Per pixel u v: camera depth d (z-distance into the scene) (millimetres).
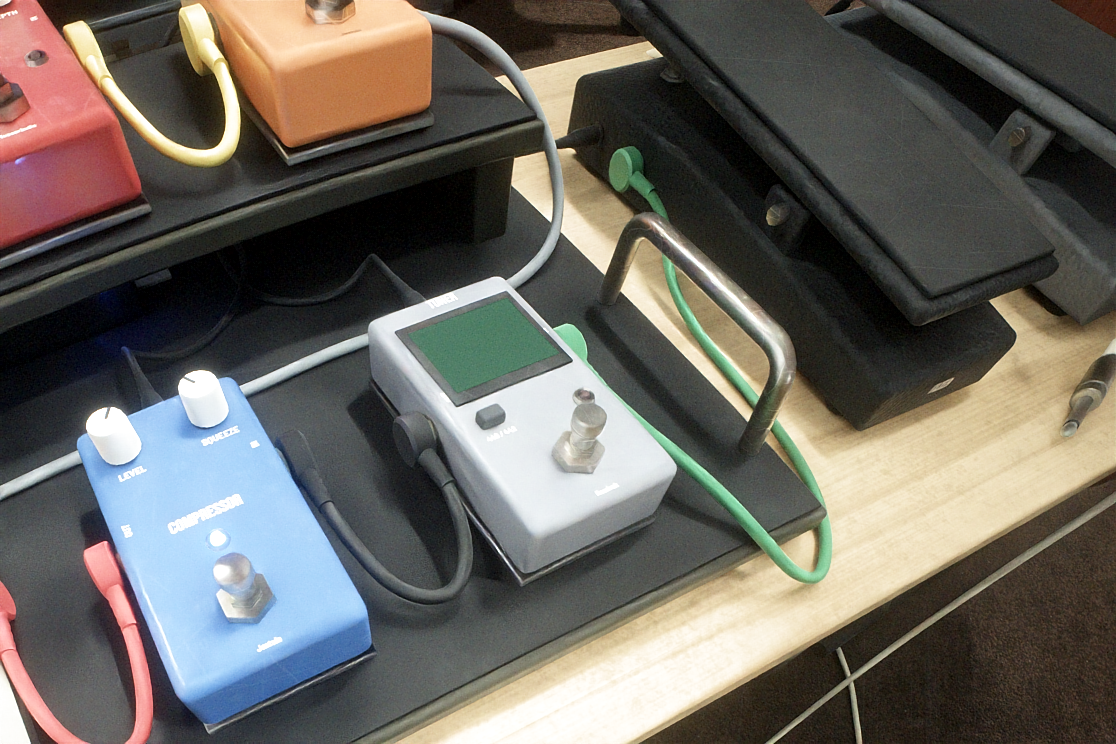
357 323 257
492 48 211
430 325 210
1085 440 270
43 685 204
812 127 231
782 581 242
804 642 236
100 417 182
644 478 192
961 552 251
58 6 1013
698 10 248
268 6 185
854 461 263
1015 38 265
